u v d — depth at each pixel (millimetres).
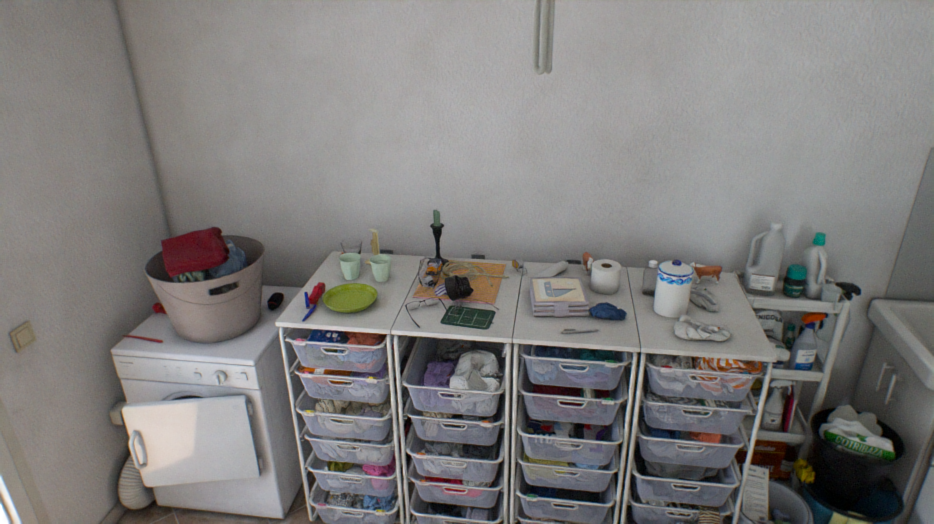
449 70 2516
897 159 2413
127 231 2732
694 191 2578
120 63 2639
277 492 2664
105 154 2578
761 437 2685
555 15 2372
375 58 2539
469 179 2699
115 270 2671
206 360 2406
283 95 2662
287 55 2587
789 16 2261
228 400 2418
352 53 2544
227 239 2700
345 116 2661
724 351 2068
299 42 2557
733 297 2391
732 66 2358
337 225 2887
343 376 2342
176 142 2828
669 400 2350
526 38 2422
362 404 2577
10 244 2156
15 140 2154
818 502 2431
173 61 2669
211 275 2496
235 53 2615
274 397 2571
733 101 2409
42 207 2279
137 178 2779
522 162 2632
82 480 2549
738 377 2073
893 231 2530
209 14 2563
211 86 2692
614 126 2514
